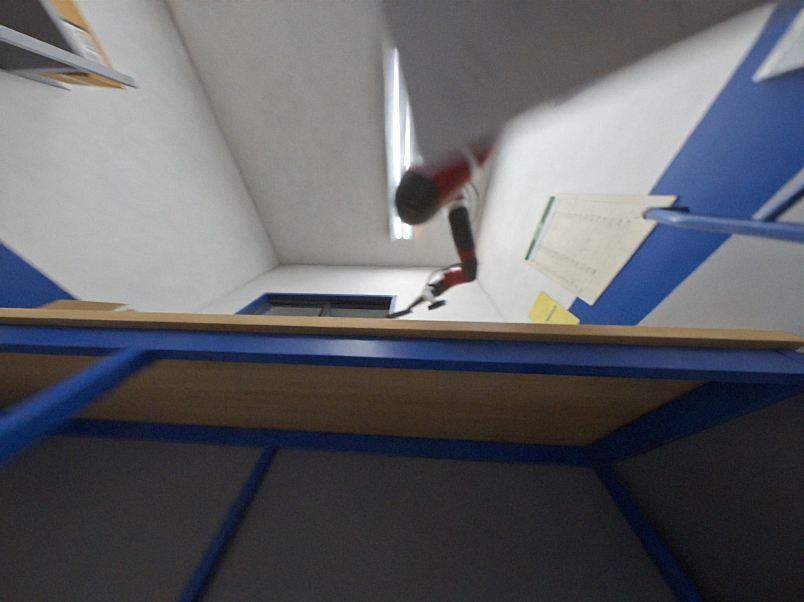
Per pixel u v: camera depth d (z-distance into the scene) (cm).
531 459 66.2
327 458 69.6
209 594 46.3
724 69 44.4
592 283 74.9
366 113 157.8
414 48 9.4
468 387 48.3
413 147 11.8
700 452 46.5
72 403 27.4
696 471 47.1
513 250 134.4
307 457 69.9
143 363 34.7
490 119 10.8
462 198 67.9
